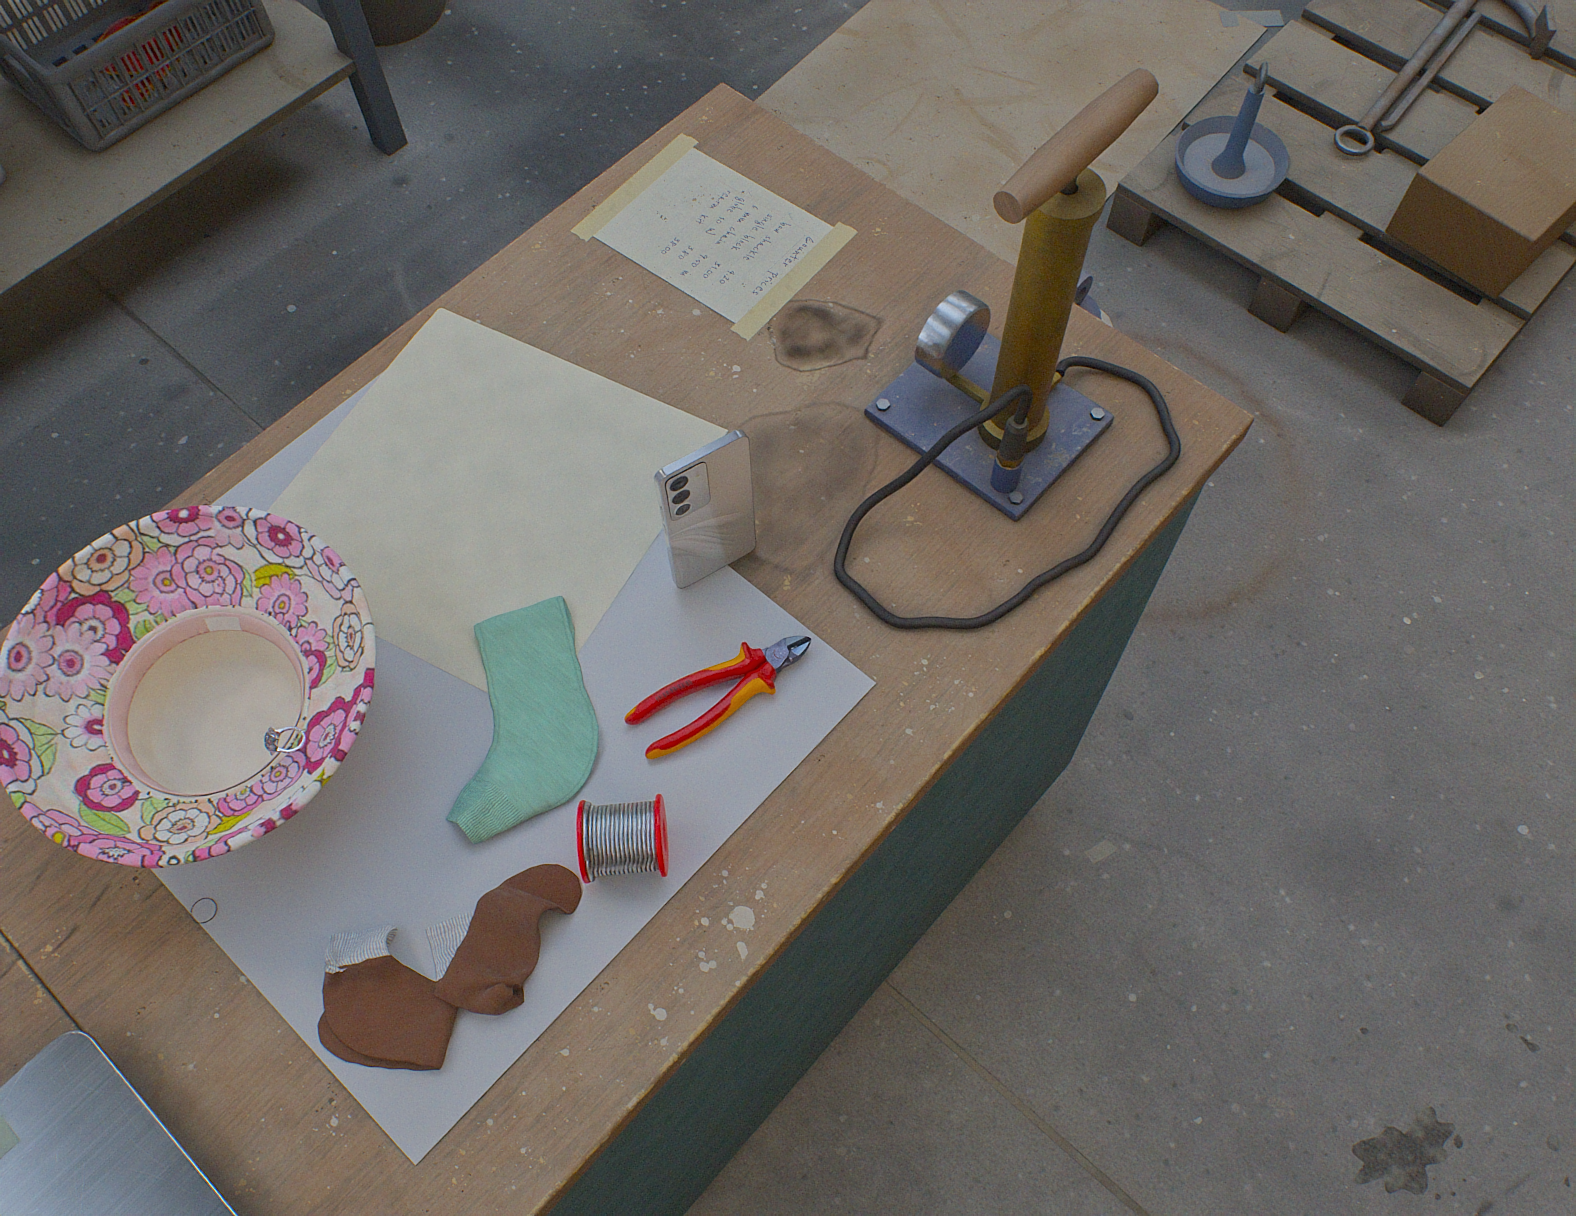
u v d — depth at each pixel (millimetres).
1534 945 1818
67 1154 854
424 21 2727
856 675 1037
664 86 2657
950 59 2673
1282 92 2487
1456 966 1806
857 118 2598
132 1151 854
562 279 1238
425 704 1031
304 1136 884
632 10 2768
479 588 1079
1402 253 2414
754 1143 1715
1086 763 1956
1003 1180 1689
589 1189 1010
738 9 2763
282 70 2370
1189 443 1138
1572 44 2506
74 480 2228
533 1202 863
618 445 1145
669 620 1063
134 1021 922
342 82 2679
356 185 2542
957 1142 1711
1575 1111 1716
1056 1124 1720
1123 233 2435
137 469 2236
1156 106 2599
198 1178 845
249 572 1003
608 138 2590
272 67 2374
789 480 1127
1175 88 2622
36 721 926
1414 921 1836
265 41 2382
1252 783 1936
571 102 2640
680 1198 1481
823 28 2731
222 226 2497
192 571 999
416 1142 880
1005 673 1037
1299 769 1945
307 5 2794
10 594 2125
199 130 2301
